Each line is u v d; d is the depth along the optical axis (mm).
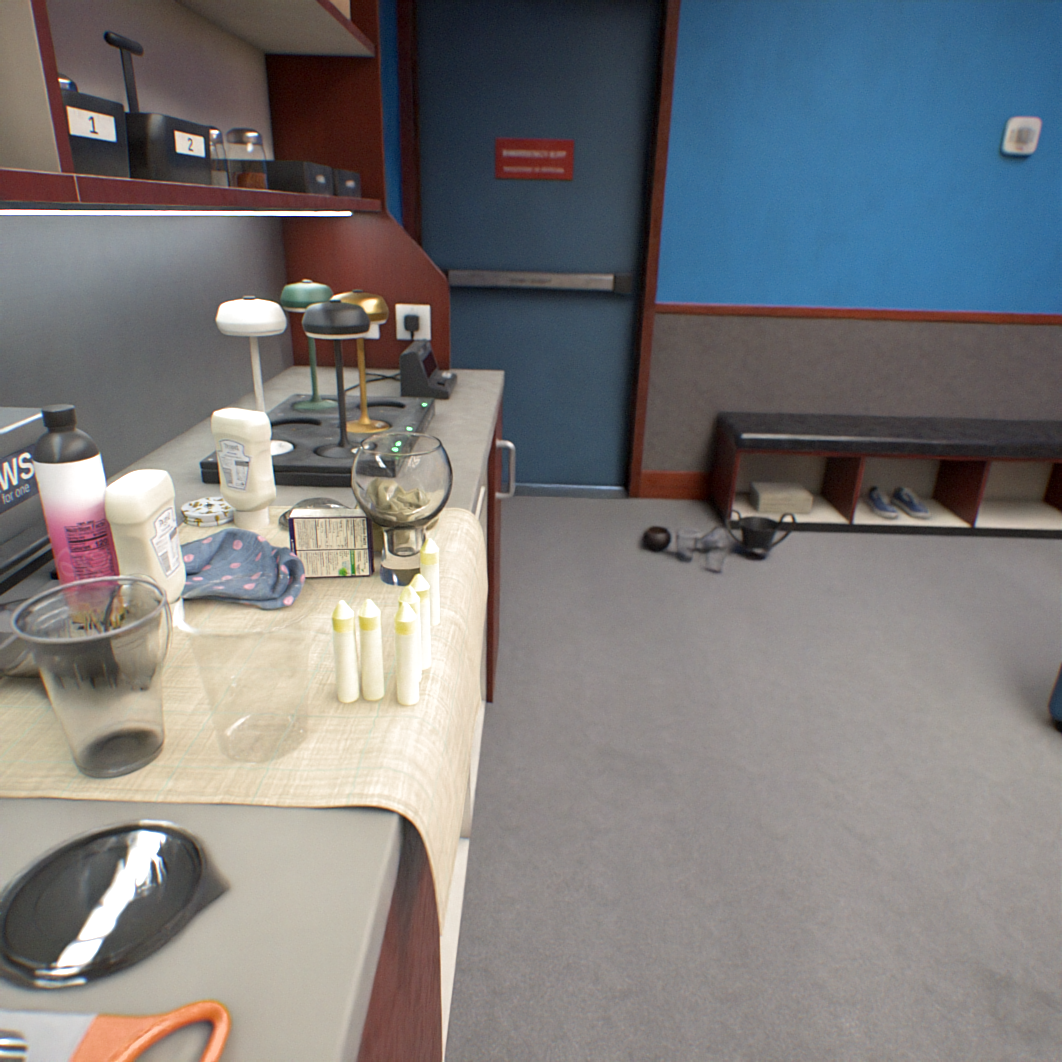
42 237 991
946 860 1711
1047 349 3569
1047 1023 1366
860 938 1518
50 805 532
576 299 3627
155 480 714
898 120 3231
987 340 3558
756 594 2903
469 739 758
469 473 1233
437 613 771
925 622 2734
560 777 1929
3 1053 373
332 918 453
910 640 2612
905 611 2807
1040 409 3673
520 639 2549
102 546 725
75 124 738
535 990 1398
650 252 3425
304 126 1818
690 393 3667
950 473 3659
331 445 1229
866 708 2239
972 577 3095
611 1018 1353
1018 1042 1333
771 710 2217
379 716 631
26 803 533
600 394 3792
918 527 3483
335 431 1315
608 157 3402
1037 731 2158
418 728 620
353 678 643
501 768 1954
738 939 1508
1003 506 3742
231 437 945
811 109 3220
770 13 3096
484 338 3699
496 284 3543
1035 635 2668
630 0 3184
